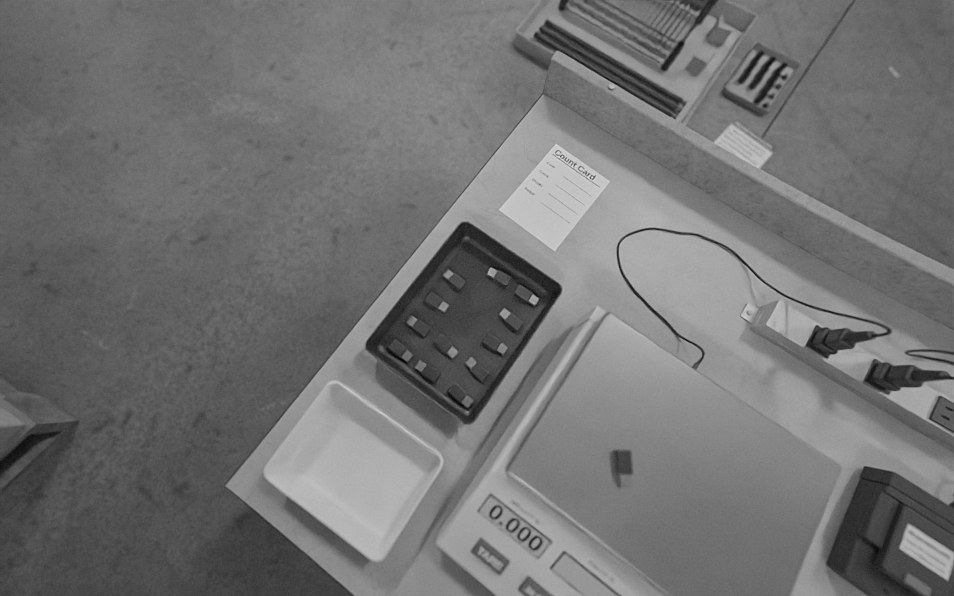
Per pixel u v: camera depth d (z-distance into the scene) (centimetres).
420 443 48.0
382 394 49.8
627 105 54.2
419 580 44.9
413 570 45.1
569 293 53.8
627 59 174.9
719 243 56.0
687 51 176.8
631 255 55.5
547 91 60.8
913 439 50.7
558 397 39.8
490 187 57.4
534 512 39.5
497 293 53.1
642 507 37.6
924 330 54.2
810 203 51.0
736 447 39.2
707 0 179.3
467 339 51.4
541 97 61.6
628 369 40.7
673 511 37.6
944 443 49.9
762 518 37.7
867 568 44.4
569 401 39.8
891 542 44.1
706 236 56.6
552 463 38.3
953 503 47.5
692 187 58.5
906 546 43.9
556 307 53.3
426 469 47.4
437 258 51.5
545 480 37.9
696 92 171.7
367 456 47.5
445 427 49.0
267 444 47.9
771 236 56.9
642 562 36.4
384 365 50.7
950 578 43.4
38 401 129.0
